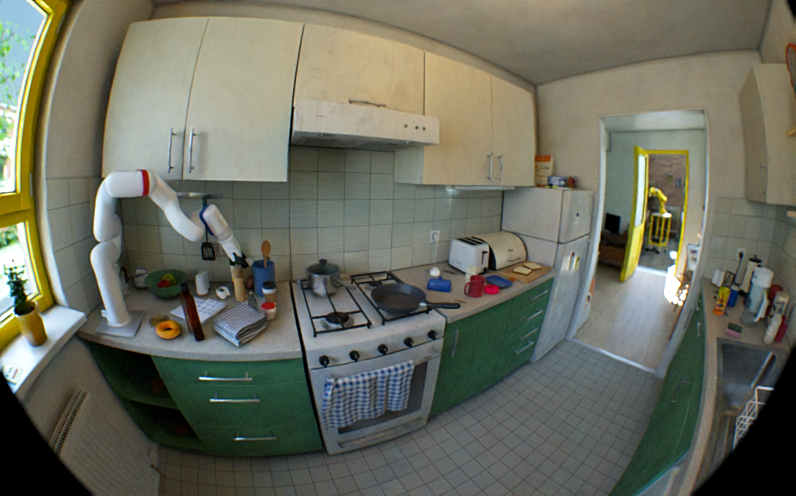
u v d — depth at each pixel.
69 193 0.374
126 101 0.576
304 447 0.681
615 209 3.340
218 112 0.782
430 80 1.194
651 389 0.657
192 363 0.517
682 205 3.798
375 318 0.948
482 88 1.361
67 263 0.315
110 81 0.578
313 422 0.709
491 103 1.401
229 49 0.773
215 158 0.788
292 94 0.910
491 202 1.863
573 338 1.651
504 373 1.275
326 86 0.969
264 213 1.159
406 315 0.915
